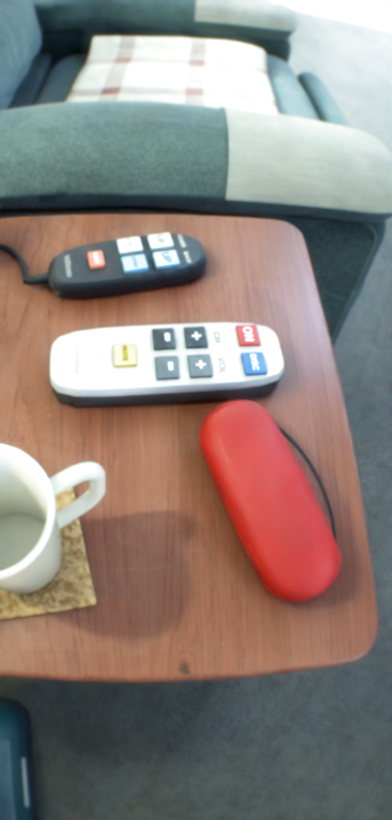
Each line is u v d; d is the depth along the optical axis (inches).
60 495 15.00
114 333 16.97
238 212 25.26
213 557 14.68
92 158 22.06
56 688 32.04
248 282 20.03
